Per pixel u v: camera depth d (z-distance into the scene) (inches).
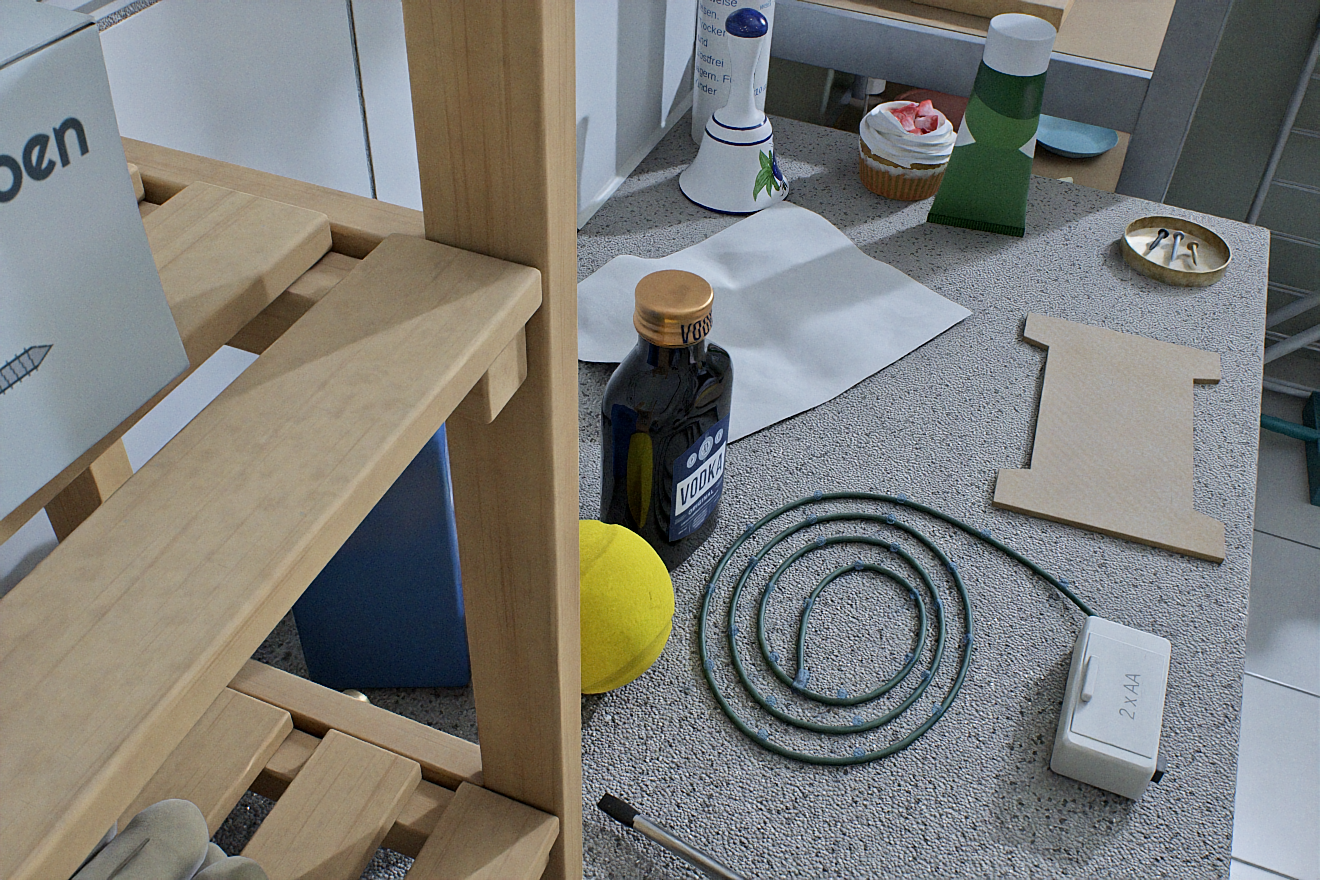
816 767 18.74
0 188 6.30
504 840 14.24
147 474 7.40
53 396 7.11
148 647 6.42
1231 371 26.74
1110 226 31.19
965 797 18.43
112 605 6.62
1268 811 57.85
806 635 20.70
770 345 26.64
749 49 29.00
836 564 21.95
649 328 18.57
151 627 6.52
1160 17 34.80
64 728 6.02
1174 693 20.04
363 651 18.58
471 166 8.97
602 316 26.78
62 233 6.79
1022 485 23.48
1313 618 67.21
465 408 9.52
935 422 25.04
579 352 26.23
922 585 21.65
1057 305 28.40
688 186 31.32
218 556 6.92
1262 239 31.03
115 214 7.14
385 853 17.38
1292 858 55.99
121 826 14.16
